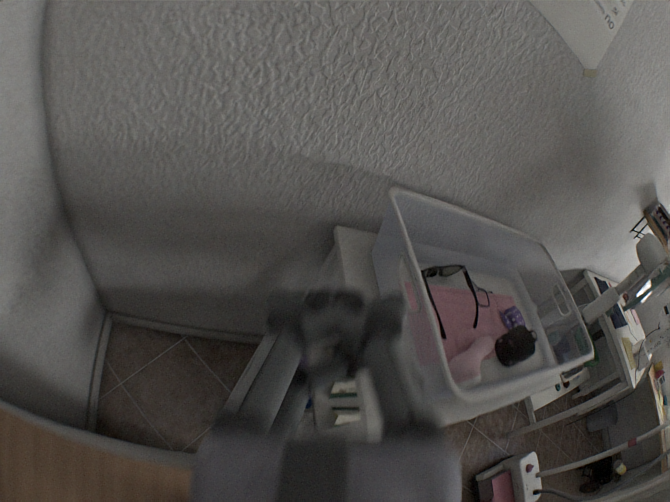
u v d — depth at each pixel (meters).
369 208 0.611
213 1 0.268
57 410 0.411
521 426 1.252
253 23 0.307
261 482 0.056
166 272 0.708
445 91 0.412
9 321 0.278
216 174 0.500
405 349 0.117
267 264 0.723
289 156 0.493
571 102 0.405
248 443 0.068
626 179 0.578
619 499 0.317
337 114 0.439
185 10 0.268
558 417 0.938
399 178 0.554
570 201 0.645
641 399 1.121
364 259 0.569
